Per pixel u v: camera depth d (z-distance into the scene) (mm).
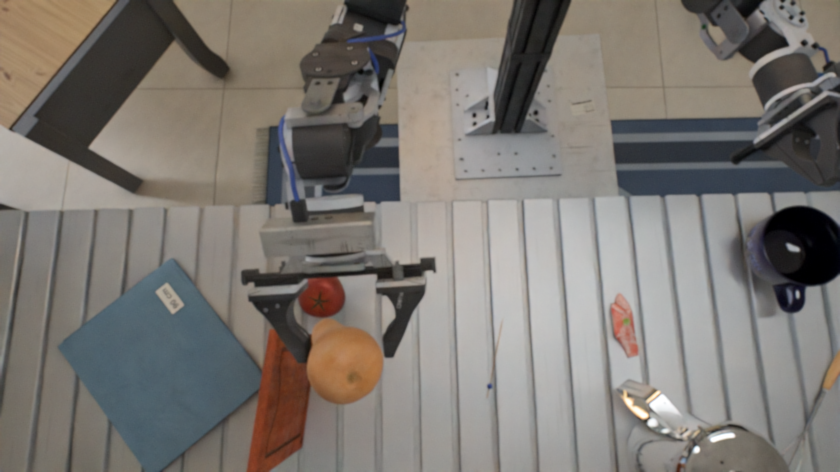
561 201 823
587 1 1780
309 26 1777
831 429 748
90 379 766
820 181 547
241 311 796
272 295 488
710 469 581
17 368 783
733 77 1715
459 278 801
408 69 1216
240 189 1663
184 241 819
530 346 790
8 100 1238
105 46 1299
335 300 749
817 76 574
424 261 498
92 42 1266
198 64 1624
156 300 789
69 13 1283
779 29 595
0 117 1230
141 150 1695
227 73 1746
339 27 585
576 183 1153
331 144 462
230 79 1741
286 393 644
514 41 825
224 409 755
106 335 779
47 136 1273
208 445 757
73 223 828
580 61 1213
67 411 770
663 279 796
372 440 755
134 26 1343
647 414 732
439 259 807
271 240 435
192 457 754
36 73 1252
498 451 753
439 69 1214
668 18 1762
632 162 1655
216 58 1658
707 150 1659
